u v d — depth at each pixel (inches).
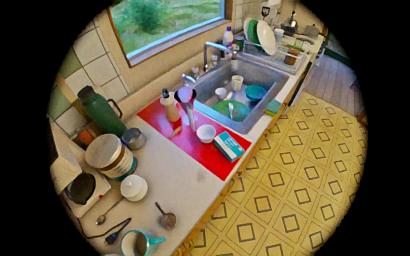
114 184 20.65
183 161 22.59
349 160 57.00
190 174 21.28
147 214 18.11
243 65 40.93
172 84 34.08
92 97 18.05
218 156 22.81
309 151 61.37
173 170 21.77
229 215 48.36
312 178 54.04
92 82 20.86
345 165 55.83
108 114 20.70
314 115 74.11
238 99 40.98
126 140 23.99
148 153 23.72
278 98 30.50
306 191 51.24
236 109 38.33
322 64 108.51
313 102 80.30
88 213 17.95
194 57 35.16
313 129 68.52
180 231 16.85
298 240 41.64
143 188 18.26
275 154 61.52
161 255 15.22
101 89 21.43
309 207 47.68
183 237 16.46
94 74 20.45
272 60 38.28
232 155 21.26
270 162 59.43
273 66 37.89
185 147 24.08
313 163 57.84
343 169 54.86
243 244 42.70
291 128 69.50
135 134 25.42
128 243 14.15
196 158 22.76
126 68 24.43
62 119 19.33
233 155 21.25
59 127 19.38
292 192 51.52
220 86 43.10
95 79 20.97
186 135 25.55
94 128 23.91
